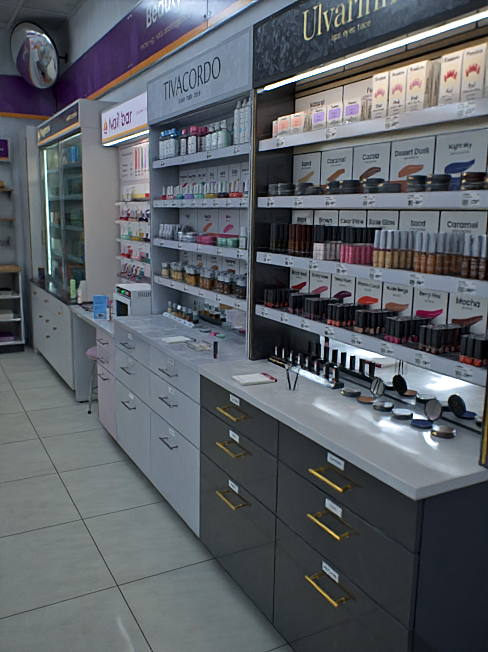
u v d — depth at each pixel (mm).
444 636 1526
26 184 6103
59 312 4858
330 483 1640
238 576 2284
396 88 1717
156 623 2215
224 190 2753
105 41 4735
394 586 1491
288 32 2114
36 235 6105
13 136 6347
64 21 5858
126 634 2155
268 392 2104
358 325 1949
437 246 1663
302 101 2387
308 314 2192
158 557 2638
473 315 1717
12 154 6371
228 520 2328
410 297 1934
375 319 1919
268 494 2029
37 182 6024
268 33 2230
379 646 1560
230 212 3004
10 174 6361
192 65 2841
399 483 1431
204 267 3328
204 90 2745
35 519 2942
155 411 3001
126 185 4464
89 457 3692
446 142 1759
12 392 4970
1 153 6206
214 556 2649
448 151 1755
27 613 2257
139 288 3686
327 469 1711
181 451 2722
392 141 1956
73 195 4970
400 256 1831
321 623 1796
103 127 4438
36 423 4261
